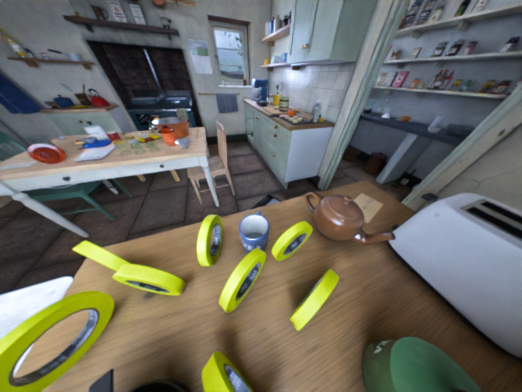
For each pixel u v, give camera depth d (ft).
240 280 0.753
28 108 6.496
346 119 4.615
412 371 0.578
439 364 0.594
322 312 0.954
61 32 5.716
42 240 4.292
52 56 5.985
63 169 3.062
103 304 0.828
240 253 1.251
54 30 5.637
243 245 1.194
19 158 3.297
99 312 0.814
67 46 5.961
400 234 1.226
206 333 0.858
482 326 0.859
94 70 6.607
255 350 0.811
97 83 6.879
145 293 1.002
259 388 0.713
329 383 0.732
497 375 0.771
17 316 1.058
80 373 0.730
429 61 5.595
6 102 6.265
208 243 0.979
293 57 5.058
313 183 7.135
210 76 8.224
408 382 0.558
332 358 0.798
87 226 4.726
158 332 0.854
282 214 1.624
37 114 6.830
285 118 5.336
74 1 5.415
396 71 6.547
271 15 7.529
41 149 2.953
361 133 9.035
